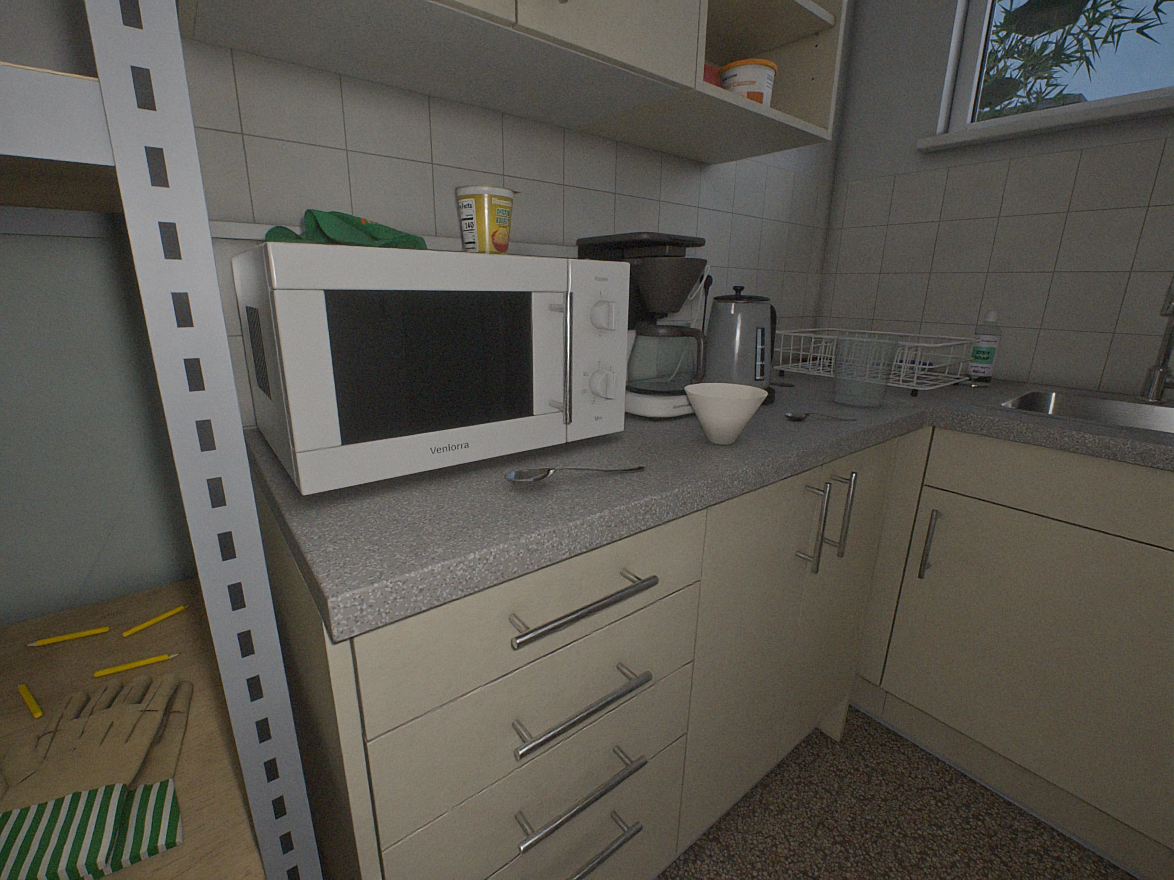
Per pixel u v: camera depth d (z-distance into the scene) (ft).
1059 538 3.275
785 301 5.754
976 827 3.699
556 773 2.177
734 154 4.200
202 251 0.979
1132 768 3.150
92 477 2.480
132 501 2.597
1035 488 3.334
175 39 0.889
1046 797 3.710
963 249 4.982
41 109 0.817
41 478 2.367
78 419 2.403
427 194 3.152
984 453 3.527
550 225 3.723
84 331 2.349
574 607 2.018
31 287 2.213
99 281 2.343
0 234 2.122
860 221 5.678
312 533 1.622
